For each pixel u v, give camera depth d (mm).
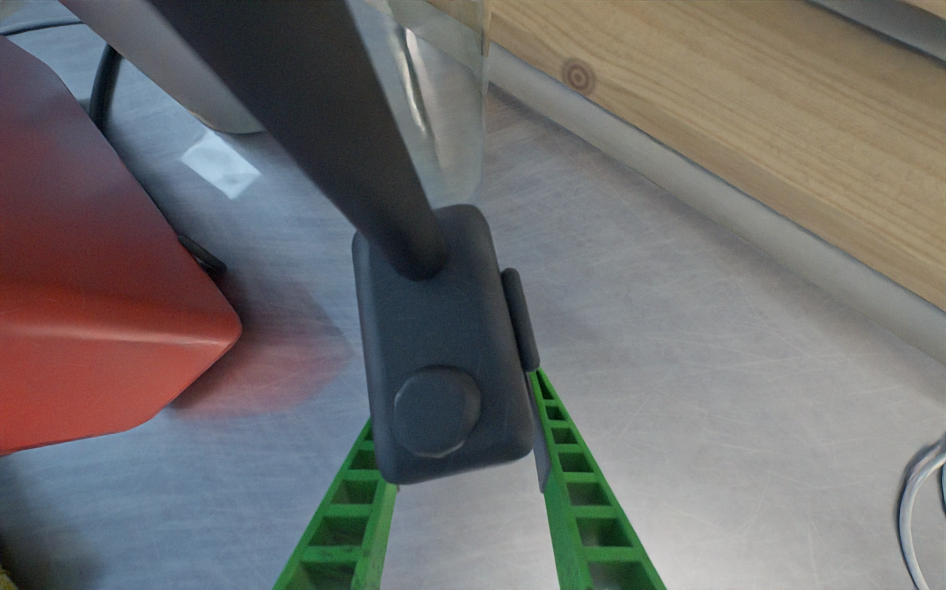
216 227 213
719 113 168
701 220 197
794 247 191
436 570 162
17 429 122
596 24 186
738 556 157
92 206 150
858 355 175
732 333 181
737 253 191
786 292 185
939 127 160
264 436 181
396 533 167
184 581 167
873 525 157
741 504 162
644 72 176
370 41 243
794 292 184
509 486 169
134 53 173
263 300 200
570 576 66
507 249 199
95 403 139
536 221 202
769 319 182
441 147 218
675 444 169
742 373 176
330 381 186
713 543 158
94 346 119
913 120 161
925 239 147
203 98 199
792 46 175
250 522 171
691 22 182
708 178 193
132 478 179
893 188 154
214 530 171
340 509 70
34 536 175
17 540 175
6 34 264
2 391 108
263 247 208
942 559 152
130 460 182
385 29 245
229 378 190
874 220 151
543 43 186
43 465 184
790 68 172
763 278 187
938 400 168
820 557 155
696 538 159
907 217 150
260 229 211
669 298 187
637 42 181
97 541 173
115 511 176
